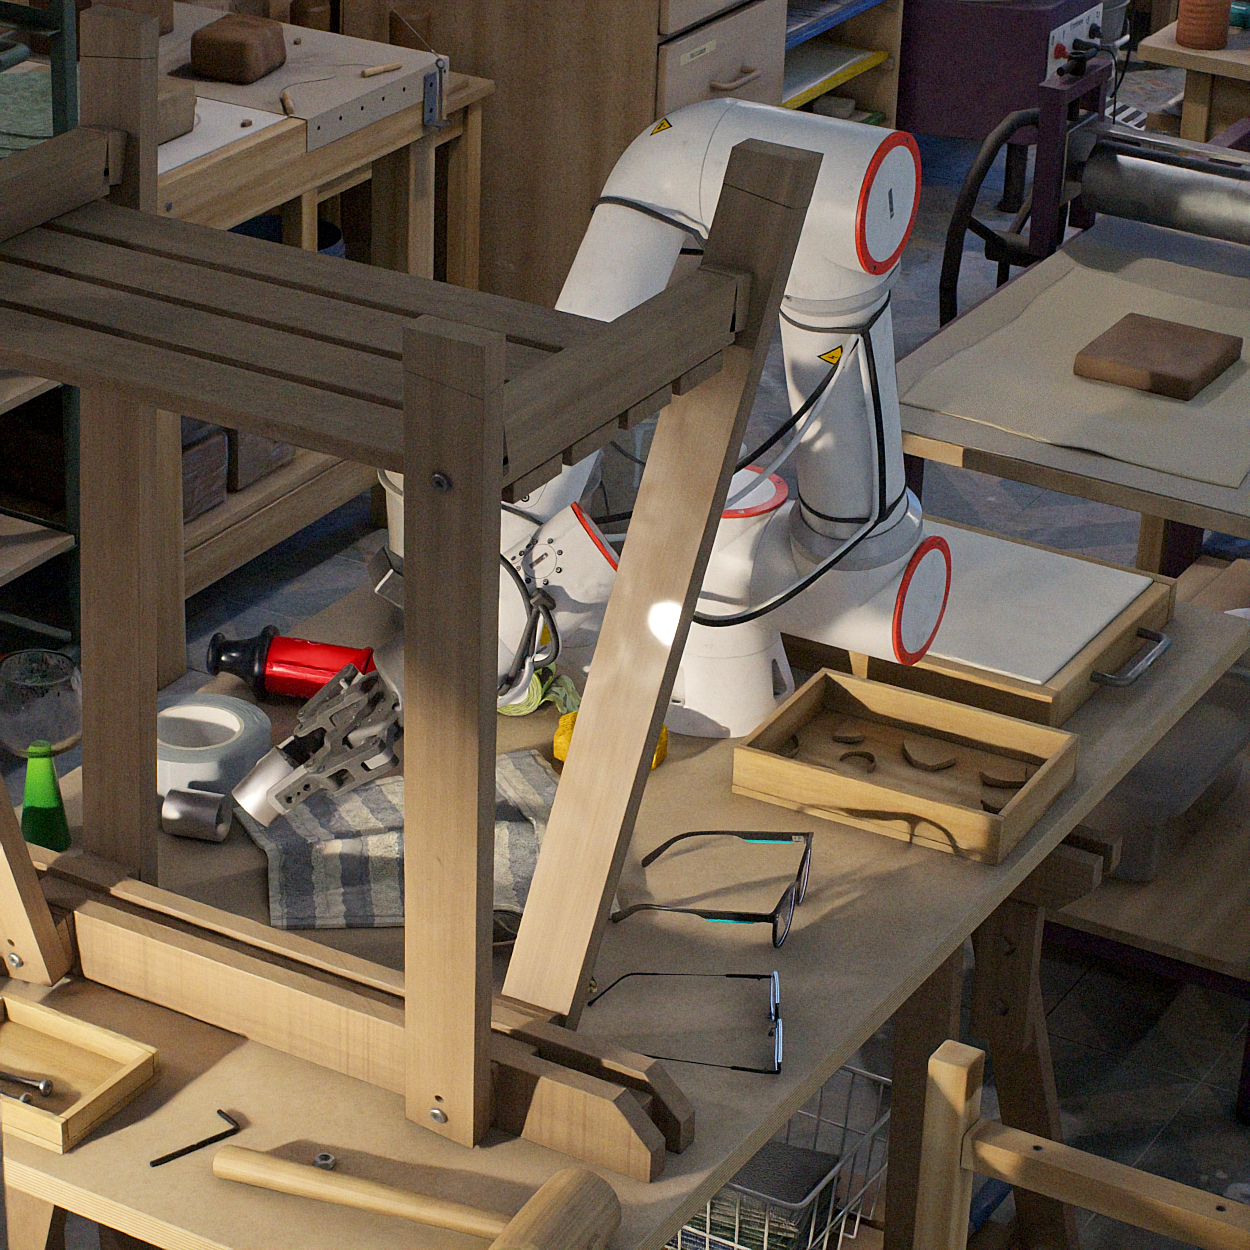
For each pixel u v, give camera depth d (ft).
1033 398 12.670
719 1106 8.661
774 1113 8.663
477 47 19.682
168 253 8.507
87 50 8.876
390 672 8.638
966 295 21.558
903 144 9.156
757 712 10.392
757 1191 11.915
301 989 8.712
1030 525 18.536
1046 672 10.511
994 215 22.895
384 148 16.971
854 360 9.459
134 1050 8.651
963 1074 8.757
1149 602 10.990
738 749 10.023
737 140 9.171
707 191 9.207
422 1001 8.212
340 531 18.192
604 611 8.705
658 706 8.423
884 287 9.314
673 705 10.385
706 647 10.316
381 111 16.855
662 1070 8.476
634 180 9.293
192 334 8.020
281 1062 8.771
